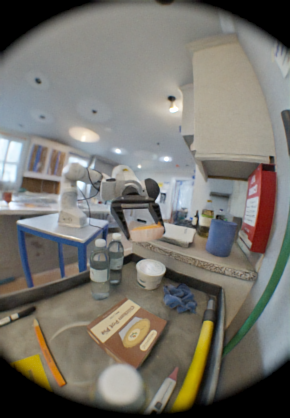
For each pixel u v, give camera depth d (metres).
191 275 0.431
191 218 1.641
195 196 1.995
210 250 0.463
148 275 0.349
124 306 0.237
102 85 0.952
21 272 0.812
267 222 0.279
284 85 0.112
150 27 0.314
